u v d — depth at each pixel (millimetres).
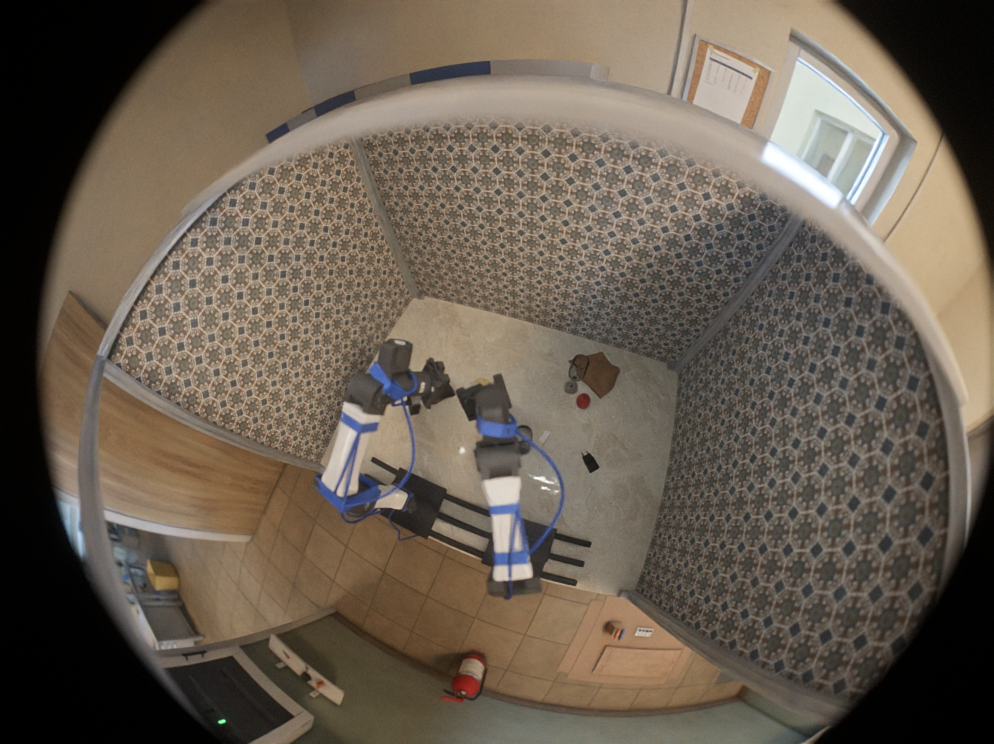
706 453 657
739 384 592
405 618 1143
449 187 708
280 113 752
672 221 574
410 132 554
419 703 586
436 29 544
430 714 524
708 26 266
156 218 357
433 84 399
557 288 955
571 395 1030
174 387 289
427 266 1080
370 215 818
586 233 715
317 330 767
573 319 1074
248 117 575
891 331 136
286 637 572
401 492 675
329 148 520
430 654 1014
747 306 617
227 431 458
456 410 1008
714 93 502
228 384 461
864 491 135
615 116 70
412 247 1000
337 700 347
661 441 929
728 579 337
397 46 618
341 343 900
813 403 307
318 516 1440
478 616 1186
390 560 1343
